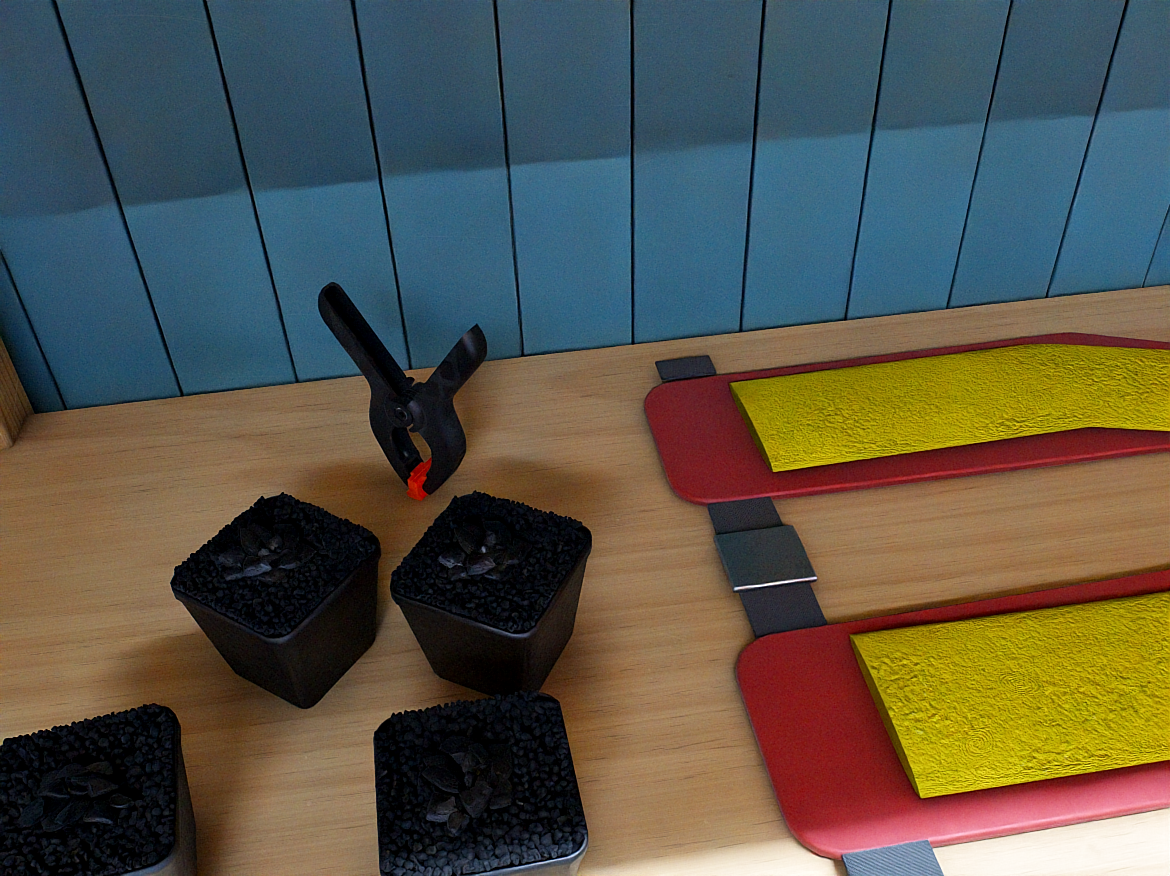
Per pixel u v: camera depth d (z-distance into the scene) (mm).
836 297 933
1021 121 852
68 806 444
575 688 597
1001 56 815
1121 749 530
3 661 627
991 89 830
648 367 848
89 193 772
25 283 809
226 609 544
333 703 594
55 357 853
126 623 648
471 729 480
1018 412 753
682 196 849
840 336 874
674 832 523
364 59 744
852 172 858
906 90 820
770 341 872
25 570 689
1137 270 965
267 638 532
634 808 535
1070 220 920
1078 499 705
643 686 596
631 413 800
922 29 791
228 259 824
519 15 741
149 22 706
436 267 856
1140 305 896
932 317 892
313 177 792
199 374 885
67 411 831
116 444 794
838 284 925
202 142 763
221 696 601
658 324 923
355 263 842
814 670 590
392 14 727
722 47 777
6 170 752
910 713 550
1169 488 710
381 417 705
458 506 603
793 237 888
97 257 805
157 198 784
